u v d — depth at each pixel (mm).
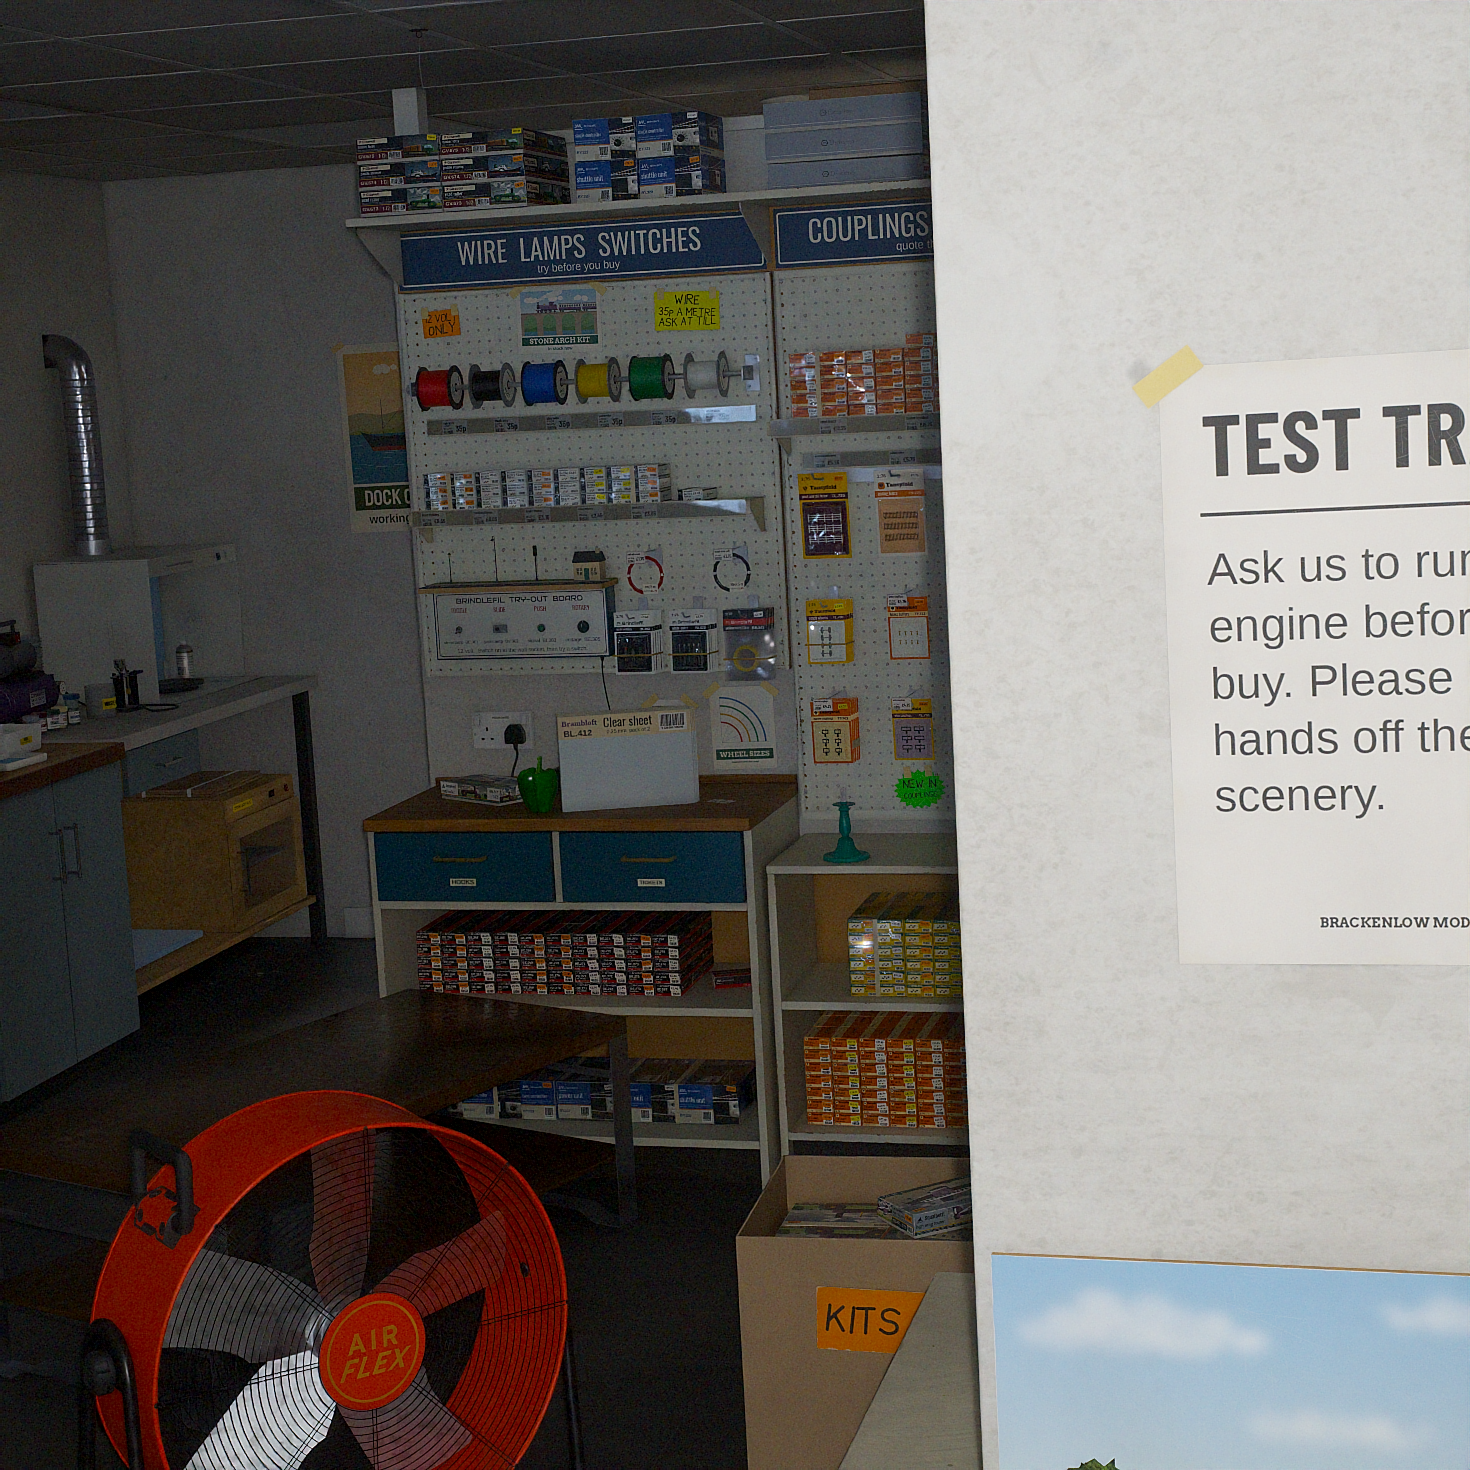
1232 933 1713
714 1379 4494
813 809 5757
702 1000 5545
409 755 8037
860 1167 4285
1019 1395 1788
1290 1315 1730
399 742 8039
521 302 5746
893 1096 5523
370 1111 3646
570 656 5783
